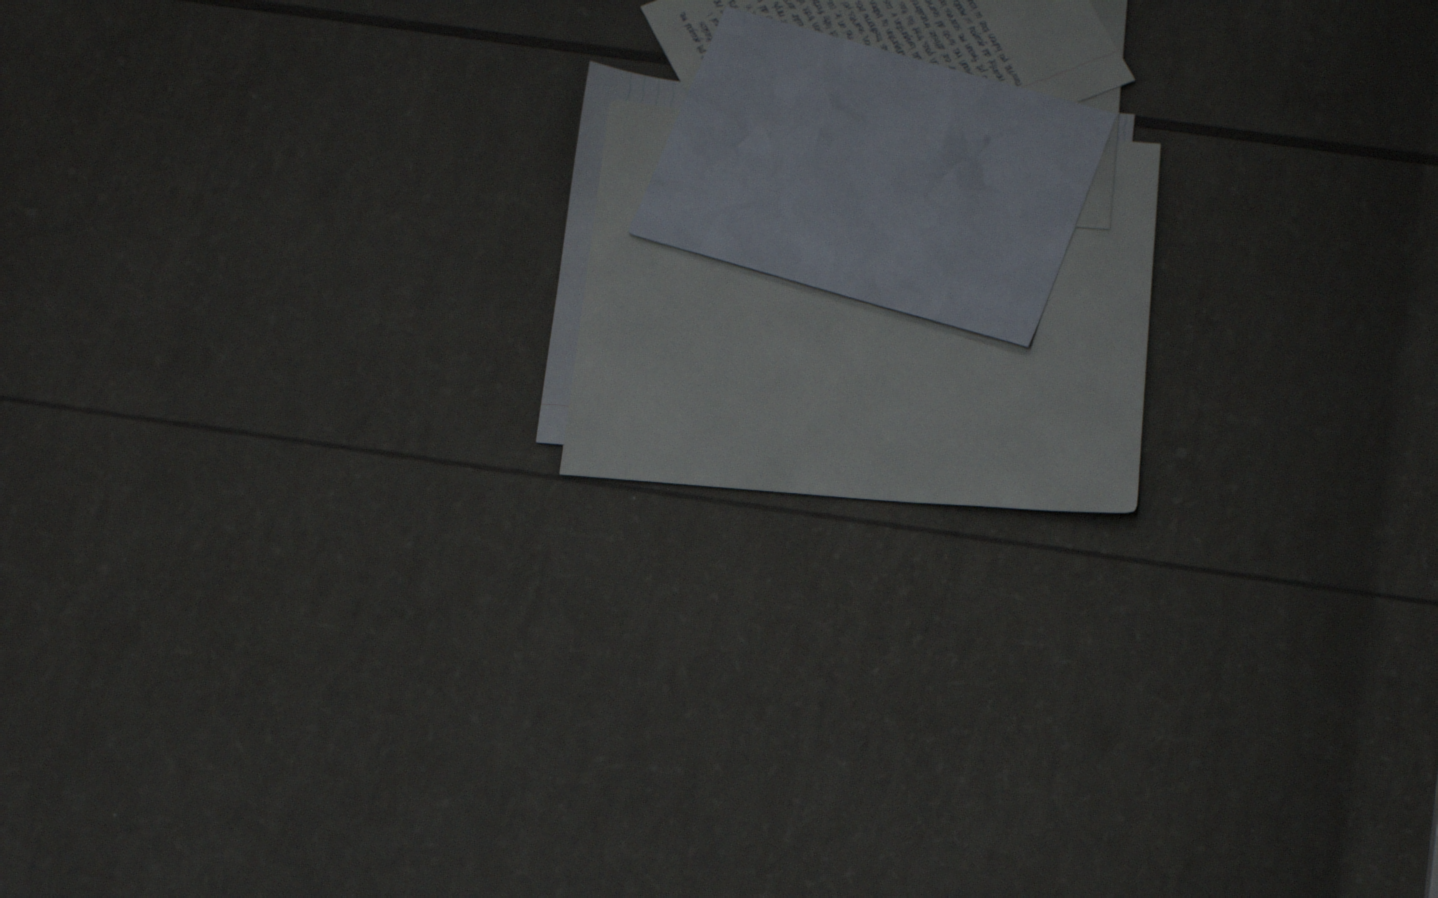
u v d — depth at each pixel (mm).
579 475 1730
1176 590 1699
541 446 1739
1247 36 1821
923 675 1686
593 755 1674
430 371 1758
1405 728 1668
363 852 1658
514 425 1744
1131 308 1757
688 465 1731
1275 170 1790
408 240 1788
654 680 1688
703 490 1728
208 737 1683
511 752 1676
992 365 1746
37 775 1678
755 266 1769
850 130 1801
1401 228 1774
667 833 1658
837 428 1736
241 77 1829
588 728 1680
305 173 1805
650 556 1714
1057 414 1735
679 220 1784
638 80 1814
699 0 1837
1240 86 1810
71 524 1730
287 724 1685
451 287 1776
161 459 1742
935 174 1789
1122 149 1793
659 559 1714
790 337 1757
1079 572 1705
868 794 1662
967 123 1801
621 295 1769
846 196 1786
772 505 1723
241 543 1723
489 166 1803
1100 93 1807
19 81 1831
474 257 1783
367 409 1750
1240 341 1752
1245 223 1778
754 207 1785
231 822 1666
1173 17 1827
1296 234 1775
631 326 1762
